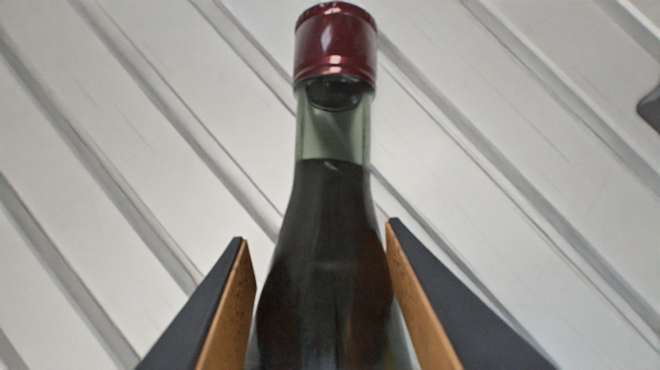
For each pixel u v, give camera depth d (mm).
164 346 65
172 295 145
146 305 145
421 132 144
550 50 143
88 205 151
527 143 141
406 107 145
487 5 148
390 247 101
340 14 117
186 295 145
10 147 156
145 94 154
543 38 144
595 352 132
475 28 146
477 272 138
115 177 164
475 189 140
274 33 152
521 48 149
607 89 140
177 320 71
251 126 149
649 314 135
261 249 144
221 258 94
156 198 149
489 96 143
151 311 145
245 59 154
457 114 145
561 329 134
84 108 155
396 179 143
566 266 136
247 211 146
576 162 139
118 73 155
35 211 152
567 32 144
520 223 138
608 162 138
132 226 149
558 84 147
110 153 152
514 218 138
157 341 66
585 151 139
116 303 146
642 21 143
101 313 156
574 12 144
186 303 77
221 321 74
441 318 65
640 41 149
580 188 138
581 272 135
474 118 143
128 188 163
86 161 155
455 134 155
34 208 152
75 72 157
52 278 149
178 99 165
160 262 147
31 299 149
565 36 144
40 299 149
